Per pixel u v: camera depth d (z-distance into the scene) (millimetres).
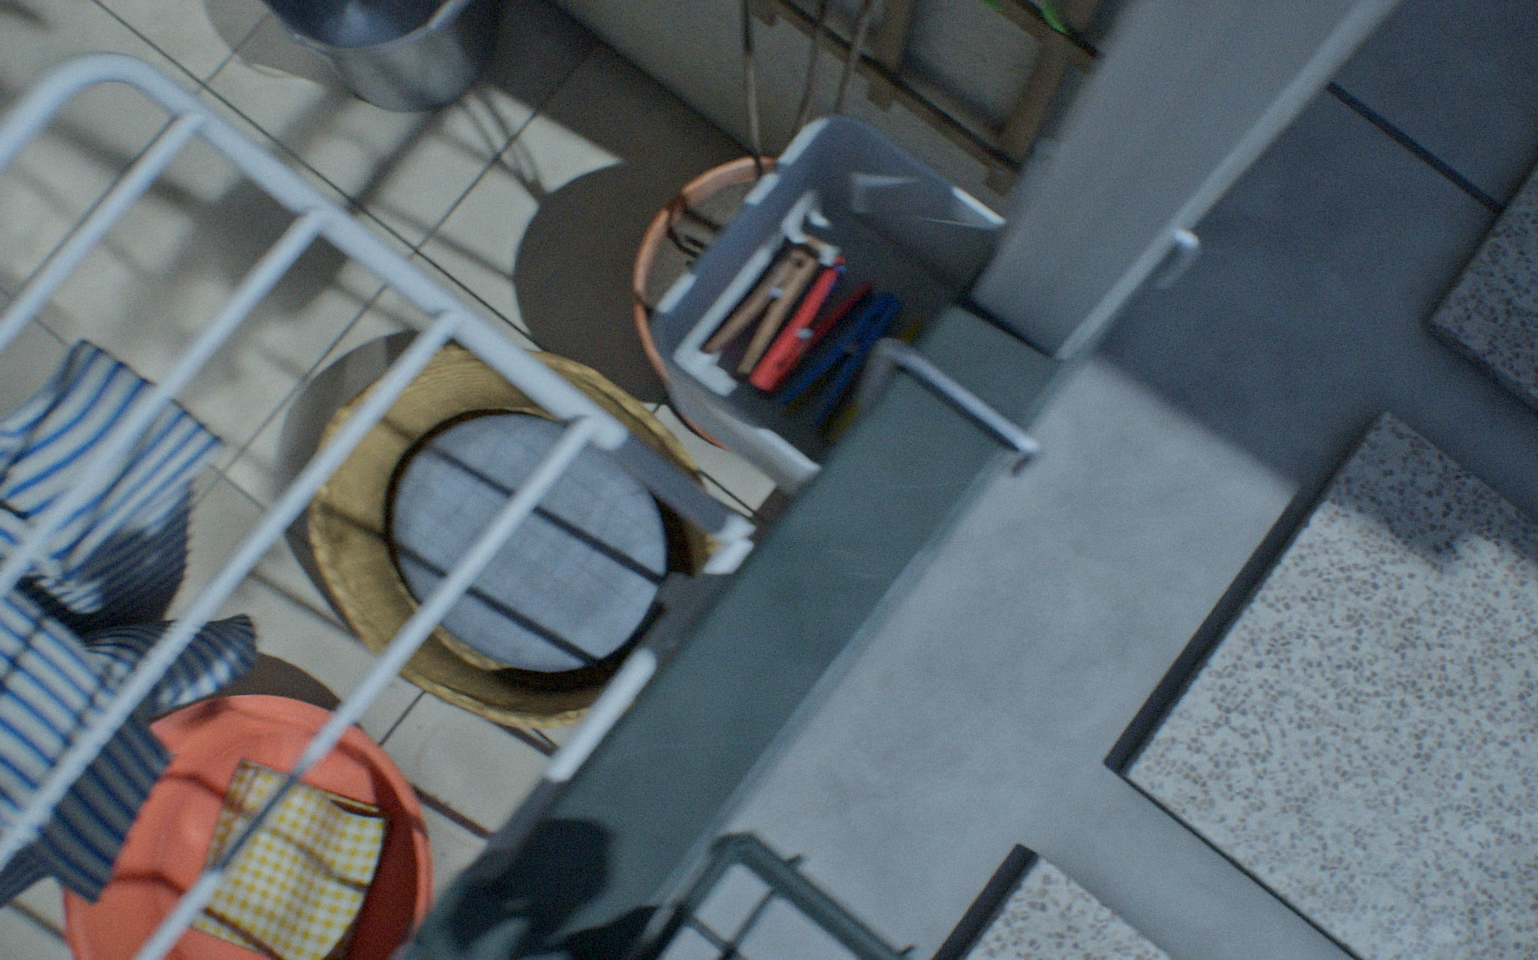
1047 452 1455
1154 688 1414
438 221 1494
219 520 1436
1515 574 1405
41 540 472
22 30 1531
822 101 1257
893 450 385
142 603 785
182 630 464
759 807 1391
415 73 1401
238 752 1393
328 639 1416
